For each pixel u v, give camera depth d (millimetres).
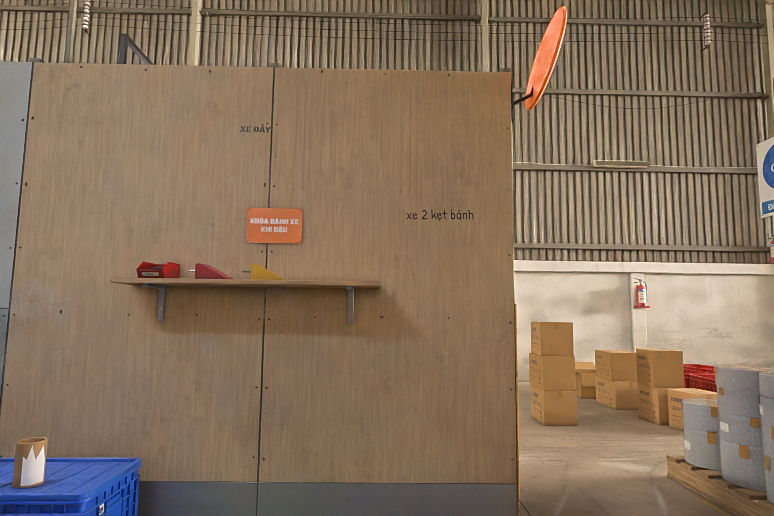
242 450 2121
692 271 8012
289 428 2134
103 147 2253
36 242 2201
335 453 2126
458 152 2280
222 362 2159
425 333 2188
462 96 2309
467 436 2144
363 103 2297
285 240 2217
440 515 2107
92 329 2165
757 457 2620
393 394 2157
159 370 2151
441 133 2288
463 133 2290
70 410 2126
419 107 2300
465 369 2174
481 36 8376
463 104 2305
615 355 5637
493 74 2323
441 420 2149
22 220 2211
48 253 2197
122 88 2284
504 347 2187
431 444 2137
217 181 2245
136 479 1979
